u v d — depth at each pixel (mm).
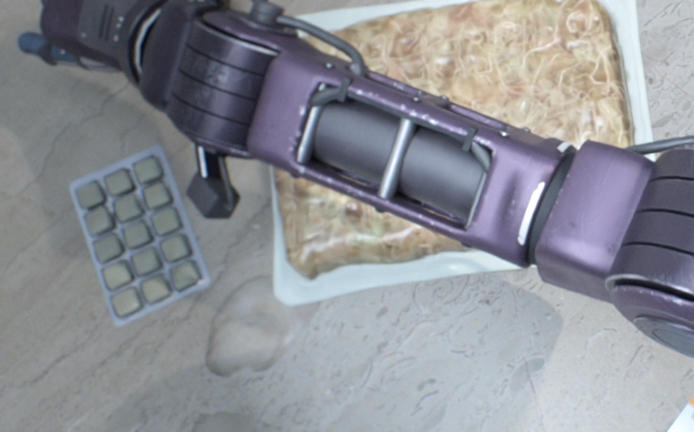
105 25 596
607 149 510
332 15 741
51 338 668
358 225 668
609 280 484
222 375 660
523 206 505
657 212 475
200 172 602
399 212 519
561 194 502
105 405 654
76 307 674
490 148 510
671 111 718
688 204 468
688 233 461
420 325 671
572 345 667
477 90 698
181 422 651
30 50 651
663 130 714
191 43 527
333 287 679
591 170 505
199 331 669
